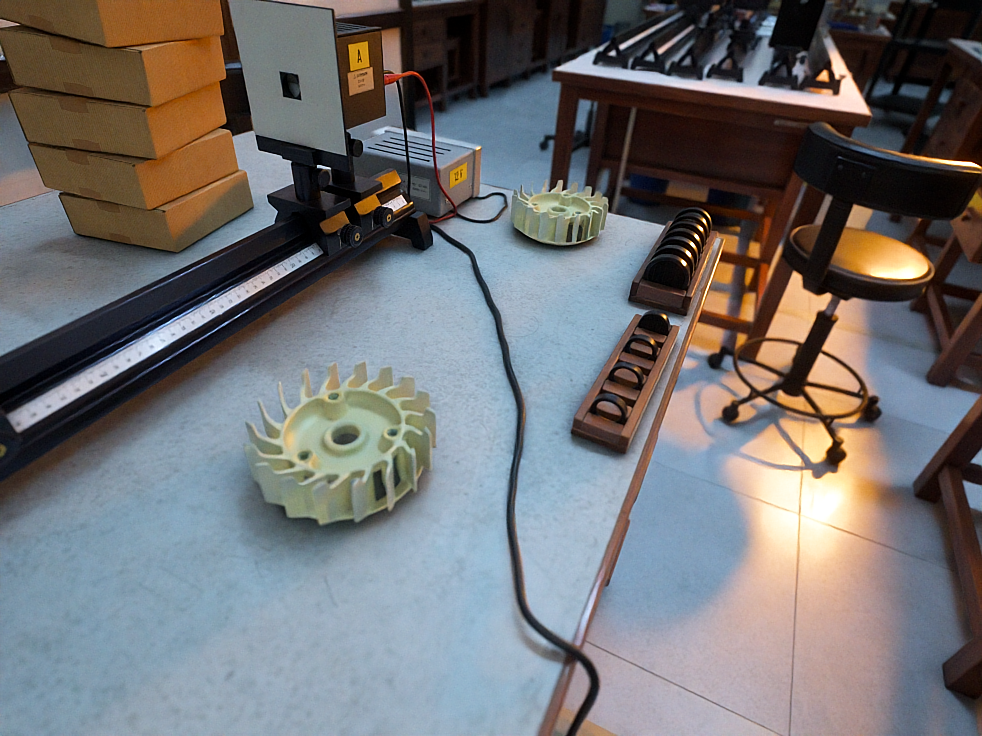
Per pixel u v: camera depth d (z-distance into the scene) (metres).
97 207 0.666
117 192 0.634
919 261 1.509
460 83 5.050
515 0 5.100
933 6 4.596
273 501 0.382
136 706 0.292
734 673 1.184
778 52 1.745
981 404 1.415
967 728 1.125
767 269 2.381
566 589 0.359
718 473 1.633
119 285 0.615
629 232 0.808
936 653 1.244
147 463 0.421
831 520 1.521
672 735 1.084
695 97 1.661
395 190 0.707
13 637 0.316
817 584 1.363
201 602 0.338
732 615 1.287
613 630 1.242
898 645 1.253
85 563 0.354
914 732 1.113
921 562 1.431
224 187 0.732
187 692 0.299
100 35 0.532
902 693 1.172
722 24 2.214
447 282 0.663
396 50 2.357
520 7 5.234
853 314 2.411
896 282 1.422
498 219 0.817
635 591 1.320
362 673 0.312
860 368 2.095
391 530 0.387
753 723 1.109
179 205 0.664
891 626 1.288
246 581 0.351
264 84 0.530
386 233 0.675
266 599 0.342
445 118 4.520
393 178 0.697
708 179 2.337
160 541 0.369
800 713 1.129
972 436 1.446
